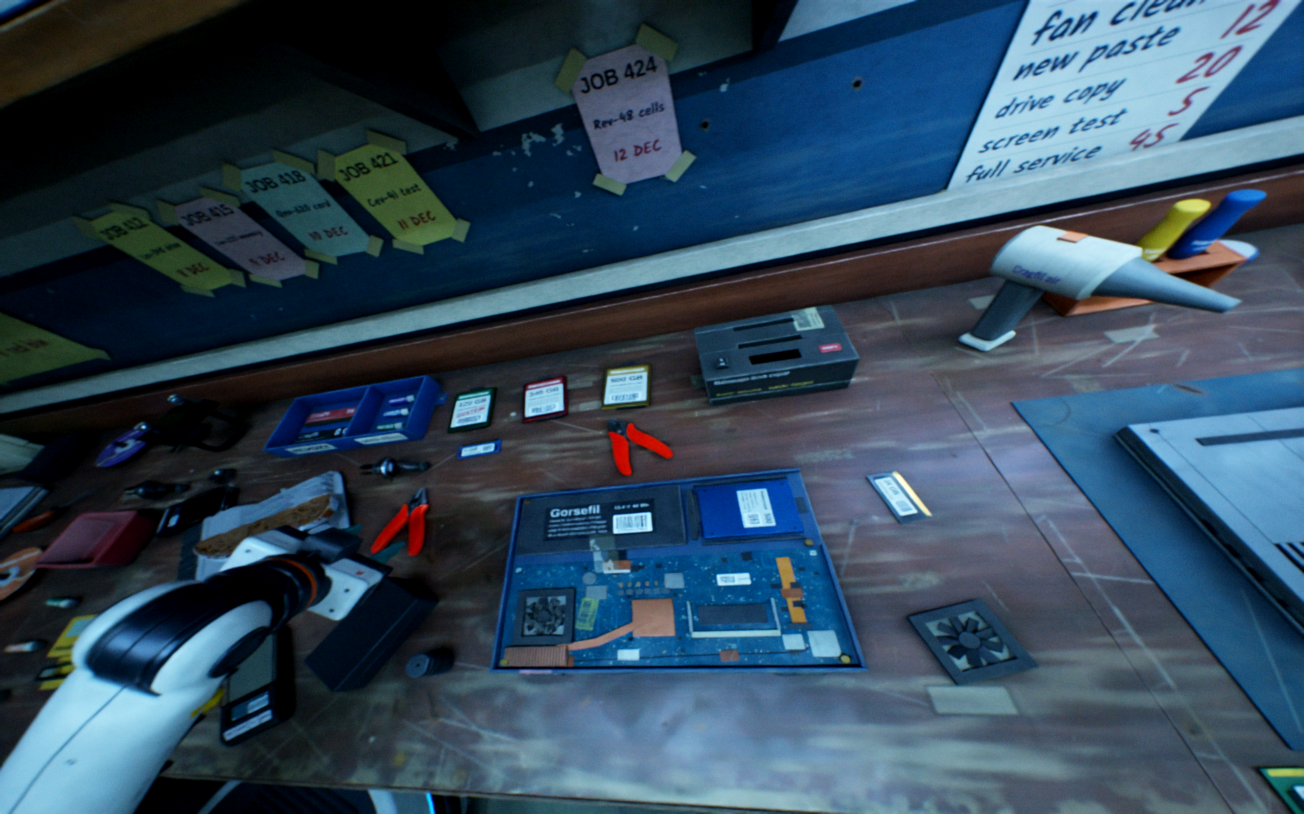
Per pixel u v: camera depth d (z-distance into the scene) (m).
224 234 0.499
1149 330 0.465
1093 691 0.303
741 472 0.480
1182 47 0.356
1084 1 0.328
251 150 0.417
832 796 0.303
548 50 0.350
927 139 0.422
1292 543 0.308
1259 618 0.304
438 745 0.385
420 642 0.449
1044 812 0.275
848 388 0.515
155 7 0.161
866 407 0.492
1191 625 0.311
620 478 0.515
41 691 0.531
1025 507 0.387
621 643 0.387
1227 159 0.428
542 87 0.374
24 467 0.890
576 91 0.375
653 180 0.454
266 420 0.788
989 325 0.473
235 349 0.673
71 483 0.820
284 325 0.651
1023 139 0.422
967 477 0.416
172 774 0.428
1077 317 0.498
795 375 0.483
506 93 0.378
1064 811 0.273
